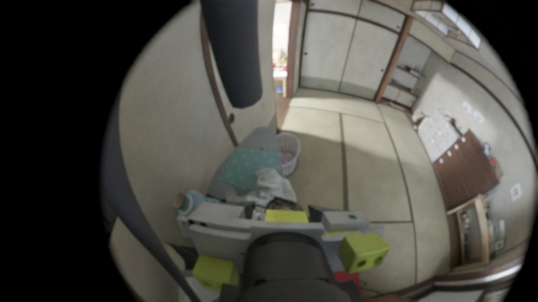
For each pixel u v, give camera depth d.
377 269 1.078
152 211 0.181
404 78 2.516
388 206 1.428
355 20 1.093
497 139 0.615
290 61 1.587
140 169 0.131
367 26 1.176
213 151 0.521
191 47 0.137
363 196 1.449
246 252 0.069
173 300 0.132
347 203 1.386
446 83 1.474
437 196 1.614
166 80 0.128
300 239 0.073
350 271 0.075
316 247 0.075
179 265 0.173
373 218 1.338
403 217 1.381
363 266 0.077
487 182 0.755
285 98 2.240
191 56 0.168
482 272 0.346
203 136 0.424
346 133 1.913
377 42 1.446
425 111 2.404
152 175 0.185
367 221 0.119
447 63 1.167
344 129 1.953
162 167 0.228
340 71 2.151
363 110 2.356
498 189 0.661
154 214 0.188
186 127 0.309
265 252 0.059
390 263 1.112
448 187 1.516
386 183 1.578
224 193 0.468
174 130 0.253
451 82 1.320
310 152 1.645
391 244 1.215
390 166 1.727
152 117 0.138
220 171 0.510
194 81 0.256
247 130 0.914
